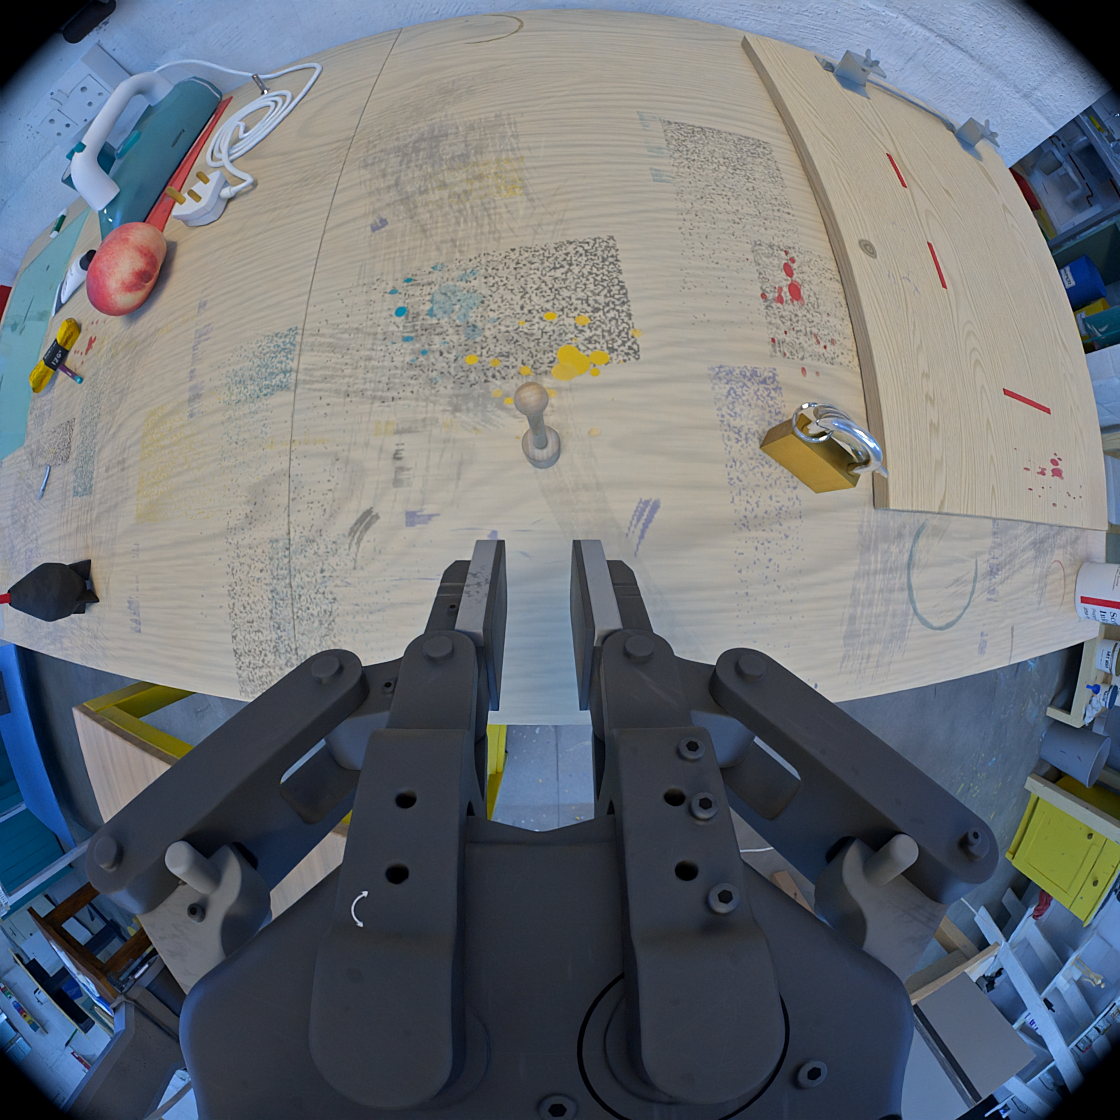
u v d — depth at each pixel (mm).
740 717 63
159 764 250
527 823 1194
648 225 241
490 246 244
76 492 259
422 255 245
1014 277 212
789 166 232
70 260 237
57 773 1269
